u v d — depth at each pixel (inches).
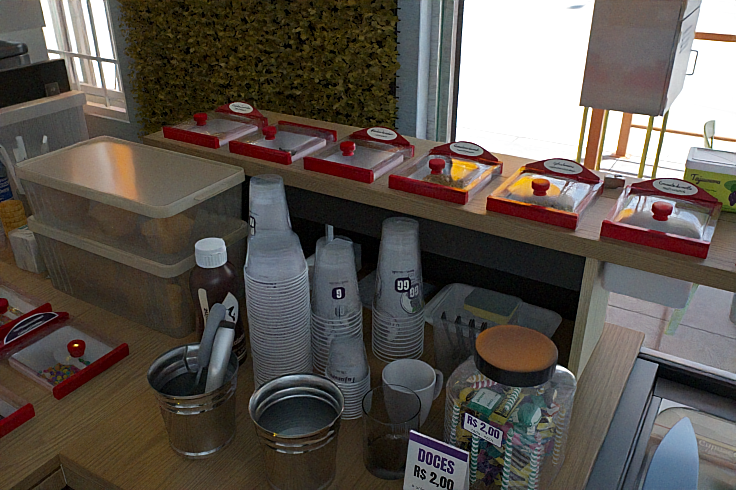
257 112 59.47
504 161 52.09
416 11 60.83
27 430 41.83
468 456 34.43
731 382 46.87
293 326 40.68
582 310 42.32
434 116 66.75
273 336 40.55
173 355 40.09
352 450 39.58
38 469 39.46
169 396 36.21
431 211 45.02
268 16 67.51
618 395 44.08
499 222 42.67
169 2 73.34
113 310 54.60
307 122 61.30
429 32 63.24
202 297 43.28
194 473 37.98
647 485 37.63
